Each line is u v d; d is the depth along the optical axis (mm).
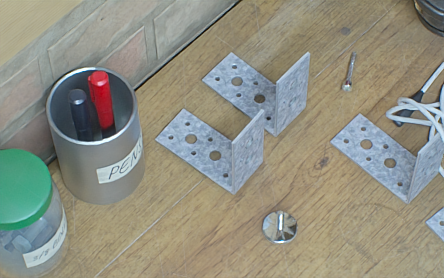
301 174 1121
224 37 1194
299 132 1142
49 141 1117
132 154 1065
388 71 1173
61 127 1090
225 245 1088
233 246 1088
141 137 1082
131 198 1112
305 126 1145
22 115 1056
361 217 1100
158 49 1162
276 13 1207
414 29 1196
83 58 1070
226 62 1175
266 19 1203
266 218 1096
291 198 1110
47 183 998
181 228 1097
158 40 1151
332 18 1203
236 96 1156
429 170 1085
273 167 1125
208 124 1148
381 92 1162
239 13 1207
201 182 1119
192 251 1086
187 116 1147
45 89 1058
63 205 1109
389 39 1191
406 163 1122
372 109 1153
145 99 1161
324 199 1109
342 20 1202
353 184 1116
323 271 1076
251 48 1187
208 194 1113
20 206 988
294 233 1088
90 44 1064
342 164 1126
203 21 1200
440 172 1118
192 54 1185
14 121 1051
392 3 1211
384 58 1180
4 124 1041
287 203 1108
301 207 1106
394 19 1202
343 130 1139
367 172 1121
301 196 1111
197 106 1157
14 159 1008
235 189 1101
